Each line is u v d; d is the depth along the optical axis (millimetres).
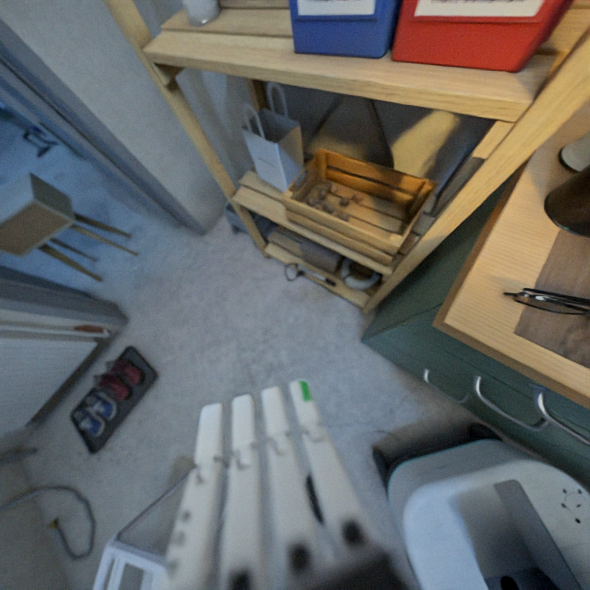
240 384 1088
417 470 615
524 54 183
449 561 485
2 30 568
